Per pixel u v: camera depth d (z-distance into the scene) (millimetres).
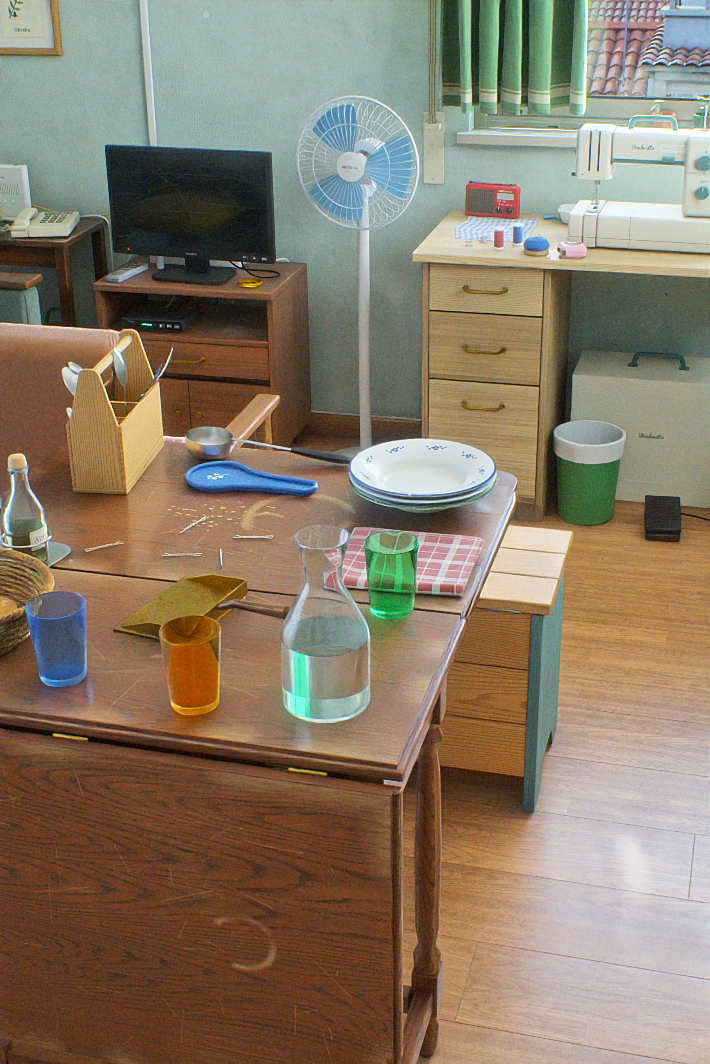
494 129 4026
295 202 4228
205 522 2163
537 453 3800
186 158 3972
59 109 4302
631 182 3946
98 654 1809
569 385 4238
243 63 4095
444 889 2535
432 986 2111
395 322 4301
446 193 4097
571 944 2400
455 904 2498
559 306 3817
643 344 4127
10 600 1852
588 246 3630
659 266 3479
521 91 3861
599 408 3936
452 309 3696
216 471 2326
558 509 3938
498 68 3858
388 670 1761
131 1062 1859
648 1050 2183
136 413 2285
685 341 4090
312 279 4314
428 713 1688
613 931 2427
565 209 3940
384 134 4073
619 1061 2164
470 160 4039
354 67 4016
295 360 4244
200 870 1687
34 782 1699
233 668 1772
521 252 3614
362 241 3971
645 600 3494
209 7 4054
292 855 1640
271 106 4126
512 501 2227
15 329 2516
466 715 2684
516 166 4012
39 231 4171
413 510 2174
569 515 3891
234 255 4046
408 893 2527
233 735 1637
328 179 3870
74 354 2459
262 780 1606
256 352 4061
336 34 3991
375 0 3925
